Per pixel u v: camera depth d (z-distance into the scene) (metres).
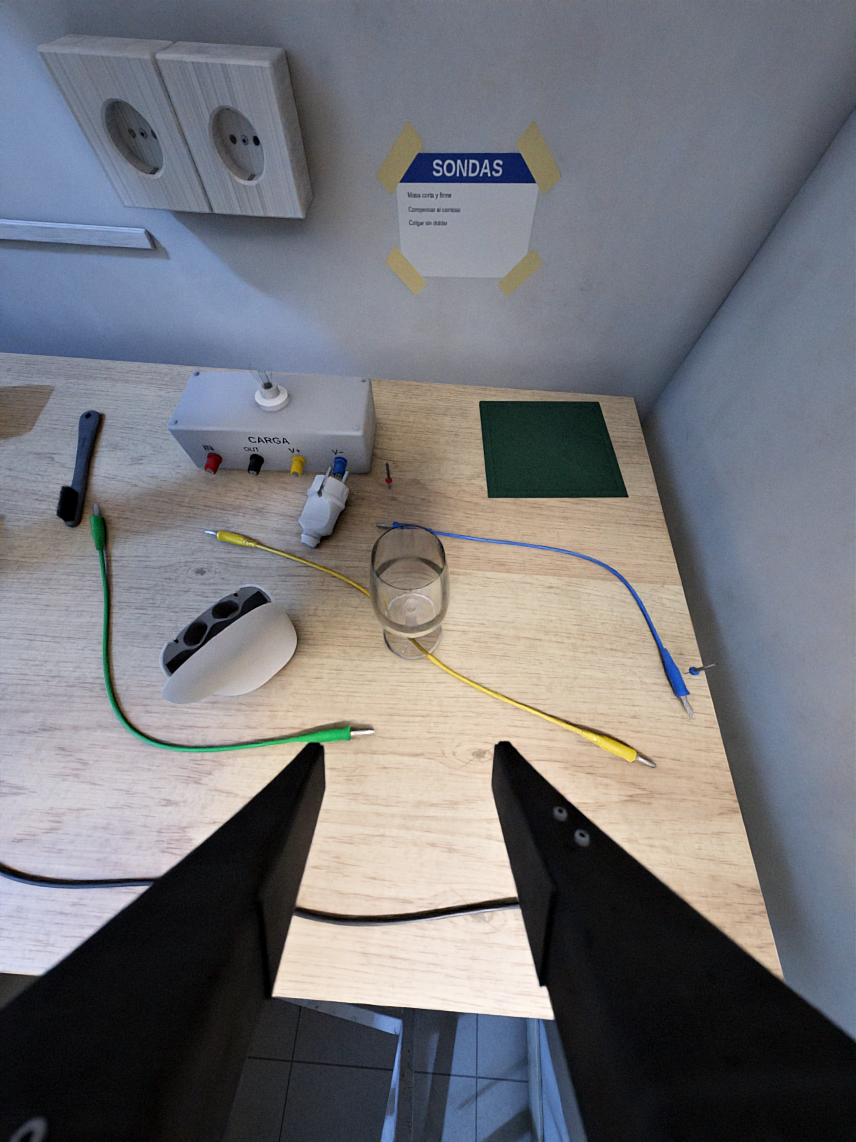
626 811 0.269
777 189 0.318
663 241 0.355
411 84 0.282
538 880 0.069
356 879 0.248
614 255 0.367
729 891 0.250
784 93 0.273
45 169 0.340
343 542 0.364
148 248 0.385
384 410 0.448
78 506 0.369
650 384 0.487
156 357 0.503
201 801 0.265
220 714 0.291
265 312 0.440
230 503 0.381
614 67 0.268
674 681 0.304
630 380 0.484
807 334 0.300
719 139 0.295
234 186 0.310
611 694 0.306
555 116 0.291
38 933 0.232
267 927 0.062
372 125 0.302
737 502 0.357
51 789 0.266
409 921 0.236
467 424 0.441
